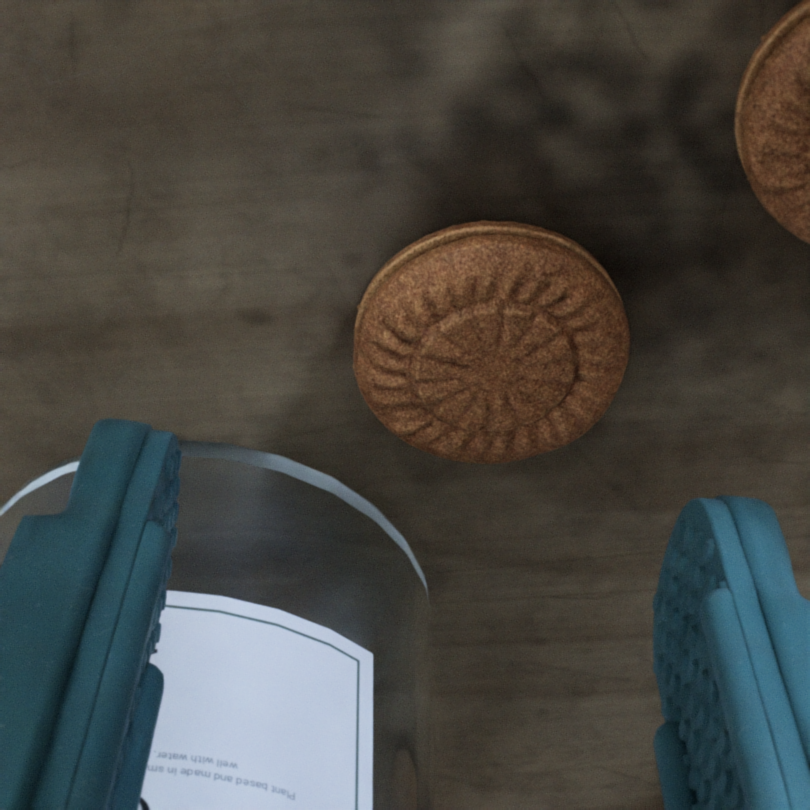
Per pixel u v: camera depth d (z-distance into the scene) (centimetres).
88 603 13.5
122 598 13.8
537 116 19.9
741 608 15.0
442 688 29.2
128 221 21.0
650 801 32.5
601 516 25.6
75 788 11.5
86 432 24.0
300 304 22.2
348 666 21.5
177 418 23.8
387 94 19.6
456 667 28.7
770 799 12.5
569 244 20.6
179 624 20.6
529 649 28.3
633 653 28.4
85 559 14.0
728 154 20.3
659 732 16.5
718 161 20.4
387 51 19.1
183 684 19.7
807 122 18.3
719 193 20.8
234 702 19.7
